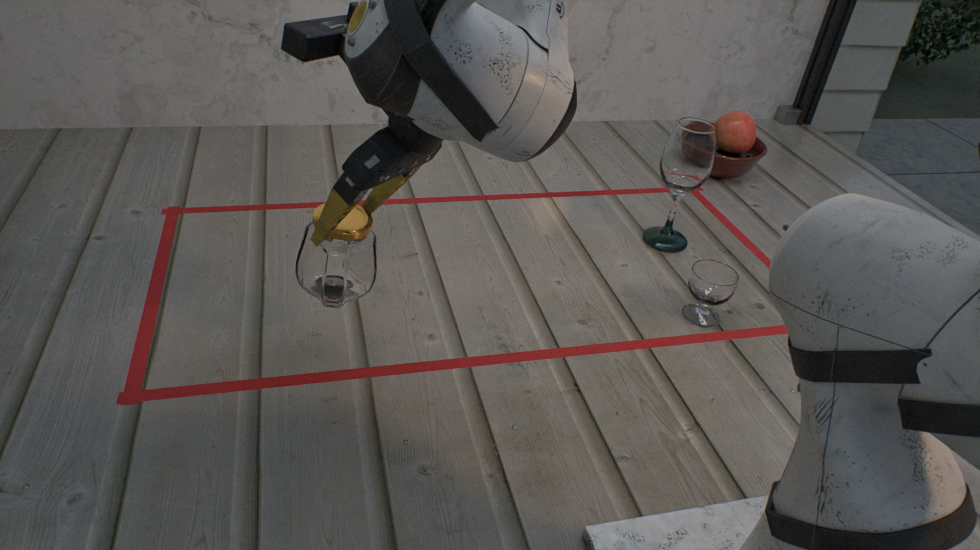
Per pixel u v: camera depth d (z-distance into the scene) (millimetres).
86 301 904
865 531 444
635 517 704
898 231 412
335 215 701
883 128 3878
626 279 1060
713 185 1360
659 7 1462
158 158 1245
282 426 761
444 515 686
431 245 1089
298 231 1088
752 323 996
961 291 376
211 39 1284
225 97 1351
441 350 887
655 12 1466
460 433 775
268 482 699
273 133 1375
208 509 667
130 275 957
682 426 815
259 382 812
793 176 1430
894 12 1670
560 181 1314
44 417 741
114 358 823
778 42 1580
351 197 673
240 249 1033
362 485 706
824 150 1562
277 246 1048
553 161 1384
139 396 777
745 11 1516
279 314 917
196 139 1322
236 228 1079
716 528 684
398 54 453
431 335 910
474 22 476
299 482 702
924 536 433
